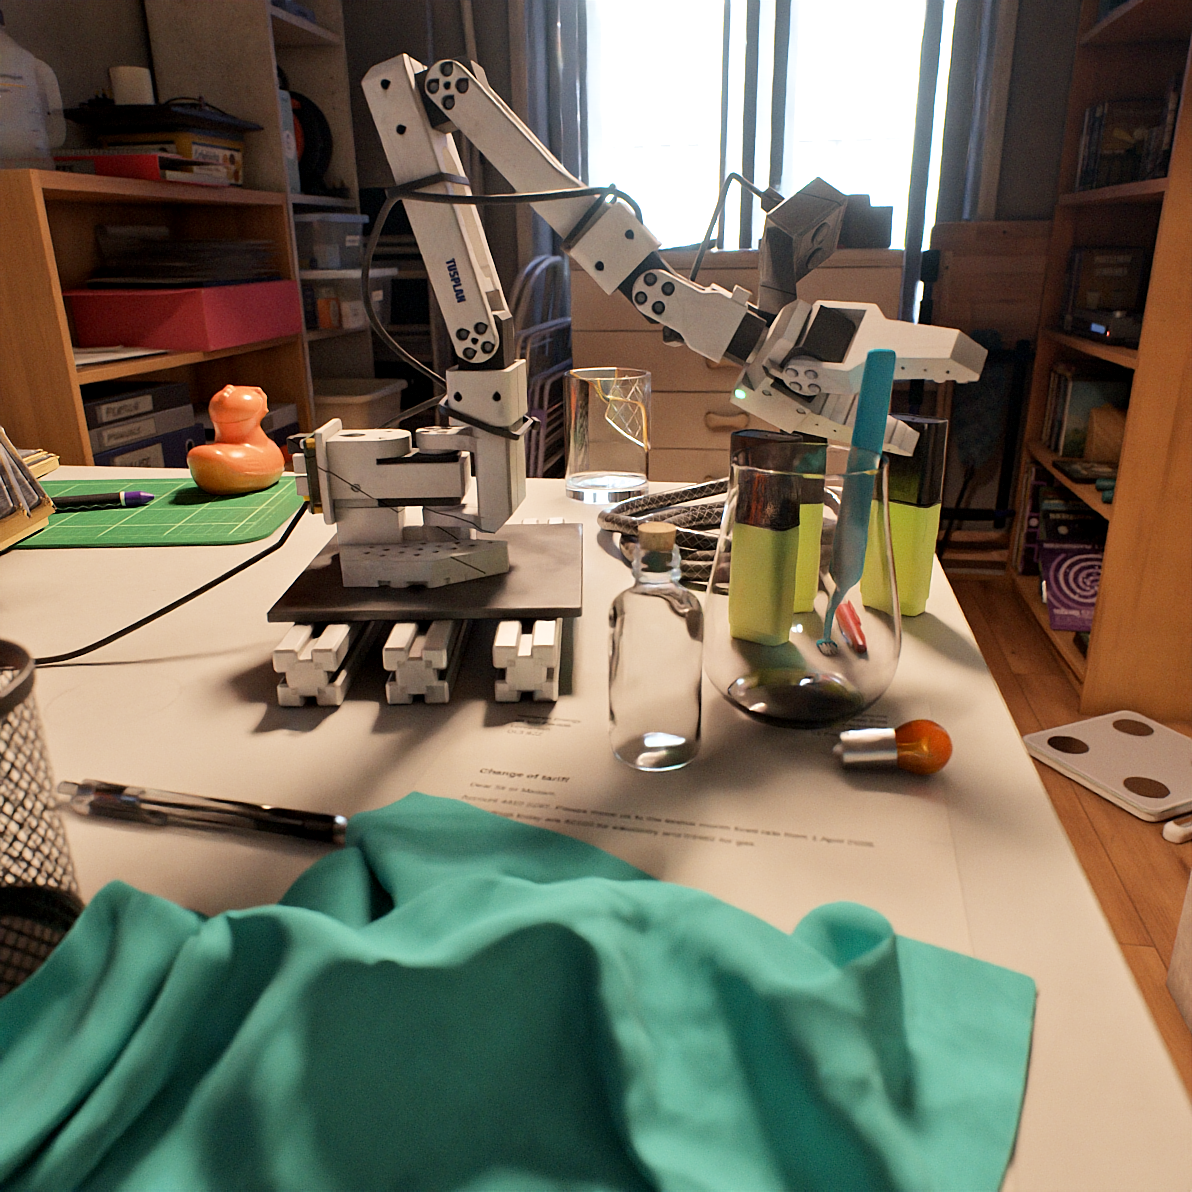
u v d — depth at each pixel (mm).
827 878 340
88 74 1987
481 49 2669
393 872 308
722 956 262
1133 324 2050
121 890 306
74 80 1950
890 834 365
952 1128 240
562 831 370
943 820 373
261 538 747
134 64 2124
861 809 381
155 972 259
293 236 2237
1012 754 421
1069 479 2203
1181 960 1270
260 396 882
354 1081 238
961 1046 267
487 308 494
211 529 764
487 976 249
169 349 1924
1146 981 1321
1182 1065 1186
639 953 273
